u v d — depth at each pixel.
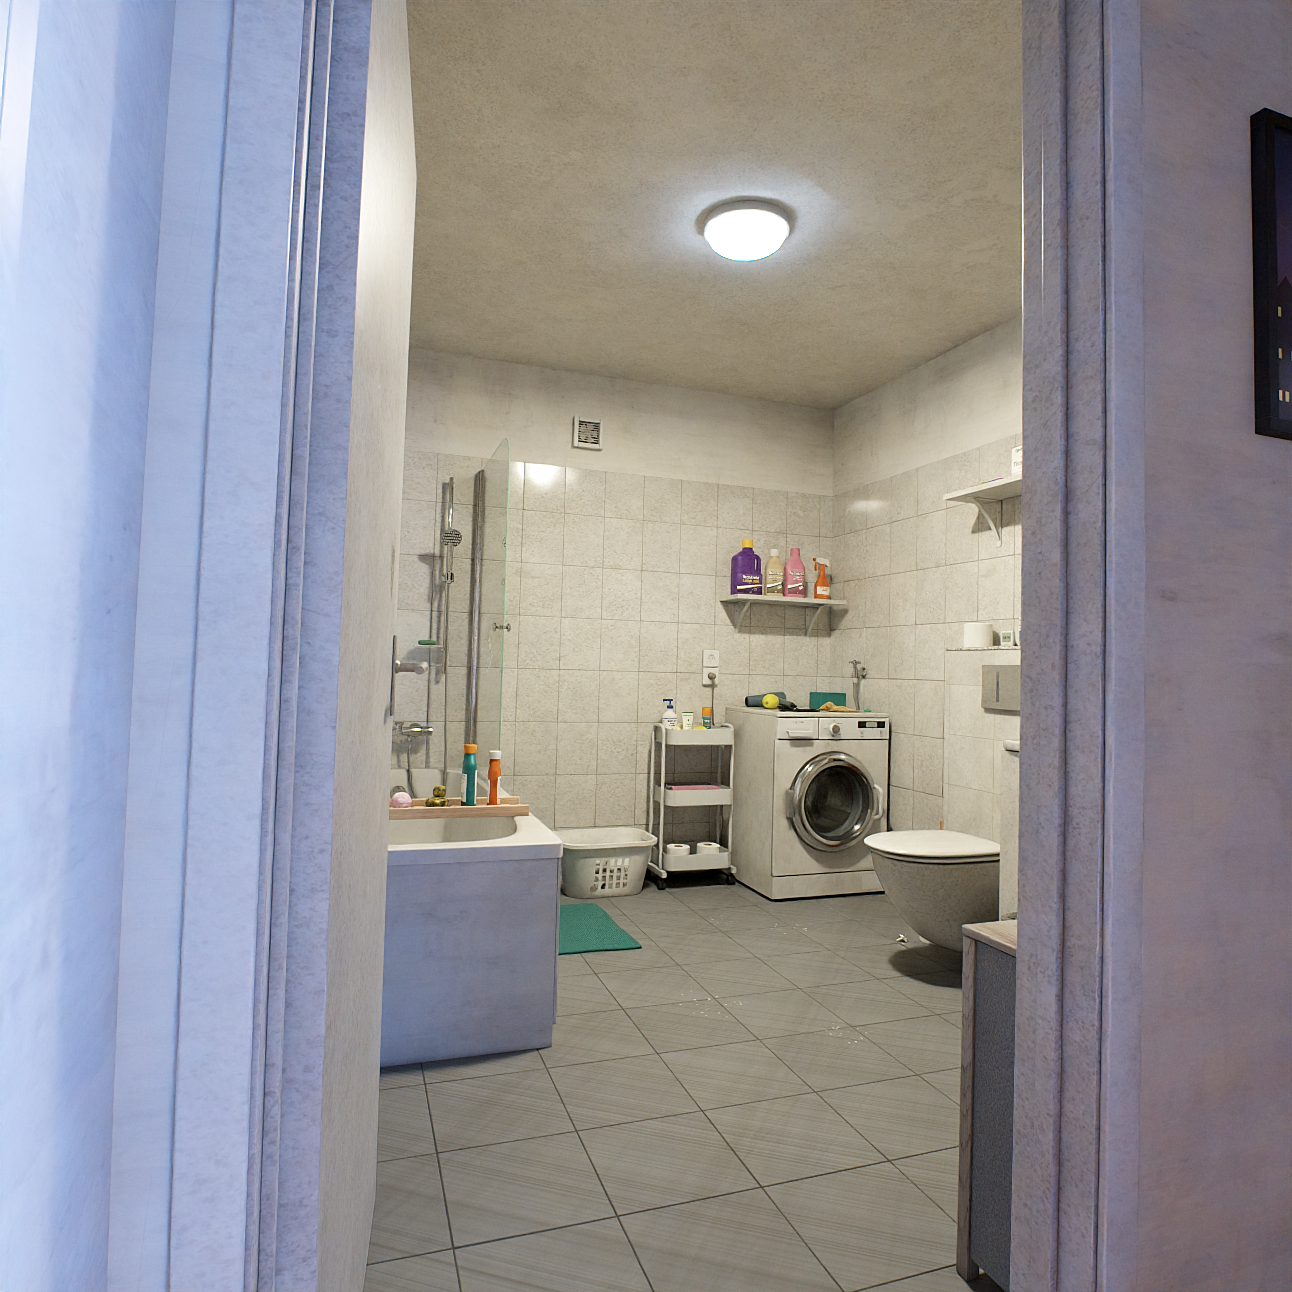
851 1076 2.123
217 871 0.629
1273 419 1.029
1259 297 1.045
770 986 2.722
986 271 2.956
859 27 1.848
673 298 3.255
